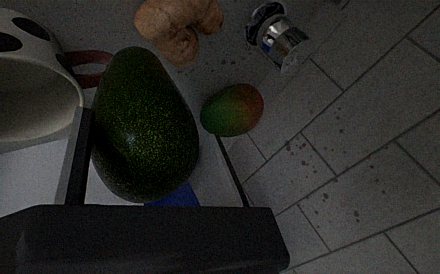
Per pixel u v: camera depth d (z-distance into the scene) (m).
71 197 0.078
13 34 0.161
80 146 0.095
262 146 0.494
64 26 0.212
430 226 0.308
